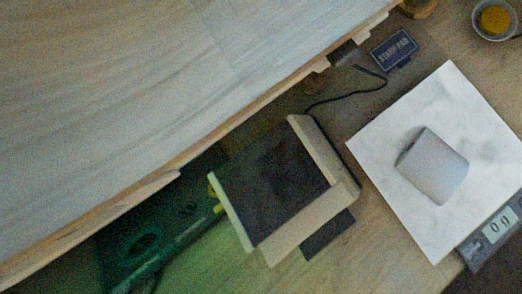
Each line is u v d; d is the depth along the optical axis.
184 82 0.254
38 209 0.235
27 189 0.238
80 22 0.268
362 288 0.578
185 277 0.592
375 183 0.585
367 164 0.594
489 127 0.611
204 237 0.605
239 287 0.584
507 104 0.668
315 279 0.582
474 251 0.561
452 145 0.603
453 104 0.624
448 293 1.329
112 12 0.271
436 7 0.730
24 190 0.238
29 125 0.248
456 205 0.573
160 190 0.612
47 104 0.251
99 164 0.239
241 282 0.586
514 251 1.368
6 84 0.256
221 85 0.253
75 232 0.294
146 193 0.316
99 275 0.588
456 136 0.607
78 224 0.241
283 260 0.591
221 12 0.271
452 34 0.712
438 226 0.564
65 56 0.261
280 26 0.267
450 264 0.587
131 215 0.604
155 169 0.237
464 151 0.599
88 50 0.262
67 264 0.611
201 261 0.596
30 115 0.250
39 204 0.235
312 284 0.581
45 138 0.245
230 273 0.589
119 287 0.581
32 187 0.238
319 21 0.268
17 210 0.235
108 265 0.589
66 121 0.248
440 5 0.732
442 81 0.636
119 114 0.248
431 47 0.704
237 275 0.588
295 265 0.588
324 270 0.586
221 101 0.250
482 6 0.714
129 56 0.260
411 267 0.586
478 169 0.590
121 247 0.594
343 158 0.641
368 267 0.586
